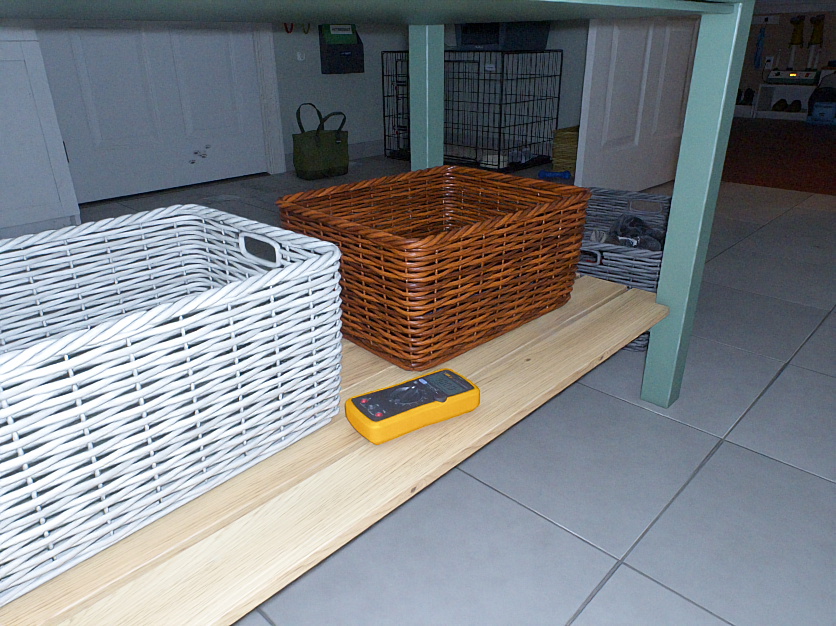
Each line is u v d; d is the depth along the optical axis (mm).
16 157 2119
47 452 534
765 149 4125
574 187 1125
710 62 985
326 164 3346
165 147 3041
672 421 1193
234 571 588
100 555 608
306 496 684
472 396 815
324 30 3474
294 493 689
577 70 3525
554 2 625
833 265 2006
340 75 3675
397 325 914
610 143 2663
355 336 1026
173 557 605
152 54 2877
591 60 2388
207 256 958
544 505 981
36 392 513
